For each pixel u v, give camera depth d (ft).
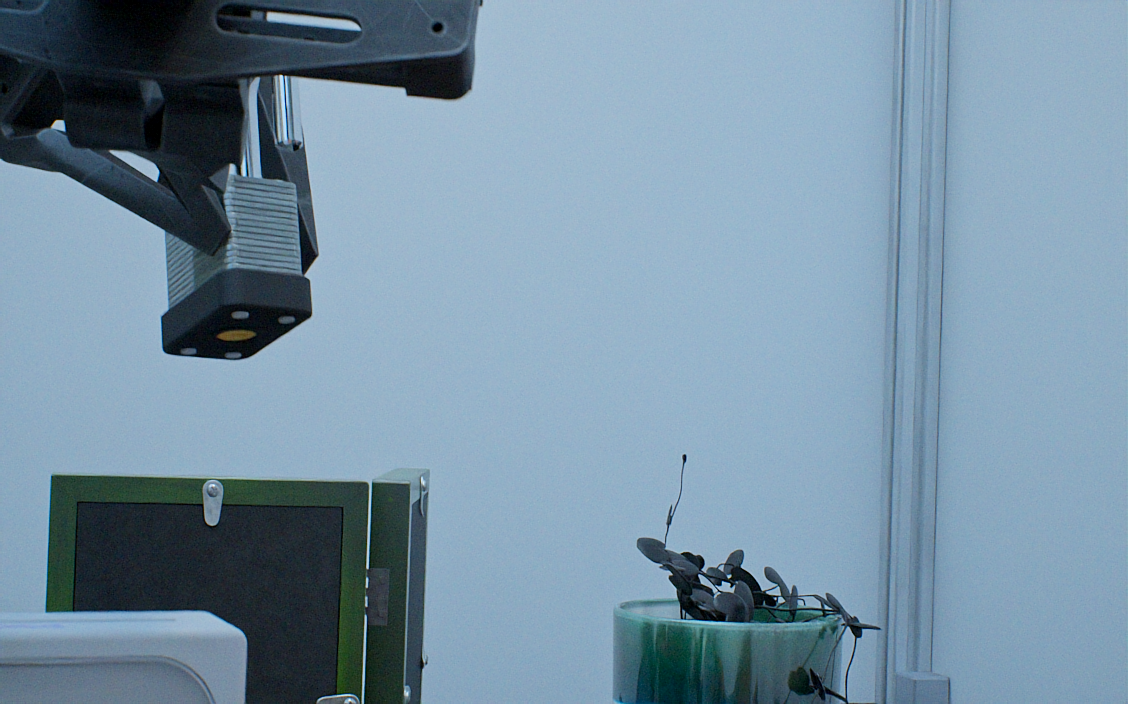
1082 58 4.157
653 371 4.609
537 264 4.536
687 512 4.627
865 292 4.762
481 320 4.497
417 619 2.955
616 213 4.590
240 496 2.605
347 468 4.406
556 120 4.554
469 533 4.481
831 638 3.242
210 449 4.323
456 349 4.480
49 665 1.487
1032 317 4.310
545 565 4.529
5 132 1.974
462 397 4.482
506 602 4.502
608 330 4.580
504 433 4.508
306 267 2.056
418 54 1.450
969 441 4.558
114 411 4.268
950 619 4.611
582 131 4.571
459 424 4.479
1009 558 4.363
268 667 2.611
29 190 4.226
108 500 2.565
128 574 2.571
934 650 4.680
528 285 4.529
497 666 4.494
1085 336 4.103
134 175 1.946
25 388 4.217
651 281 4.611
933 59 4.723
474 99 4.501
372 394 4.425
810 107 4.730
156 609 2.578
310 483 2.627
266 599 2.612
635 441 4.594
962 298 4.617
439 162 4.476
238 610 2.603
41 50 1.442
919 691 4.568
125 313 4.277
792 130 4.716
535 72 4.542
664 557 3.320
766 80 4.700
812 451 4.717
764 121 4.696
